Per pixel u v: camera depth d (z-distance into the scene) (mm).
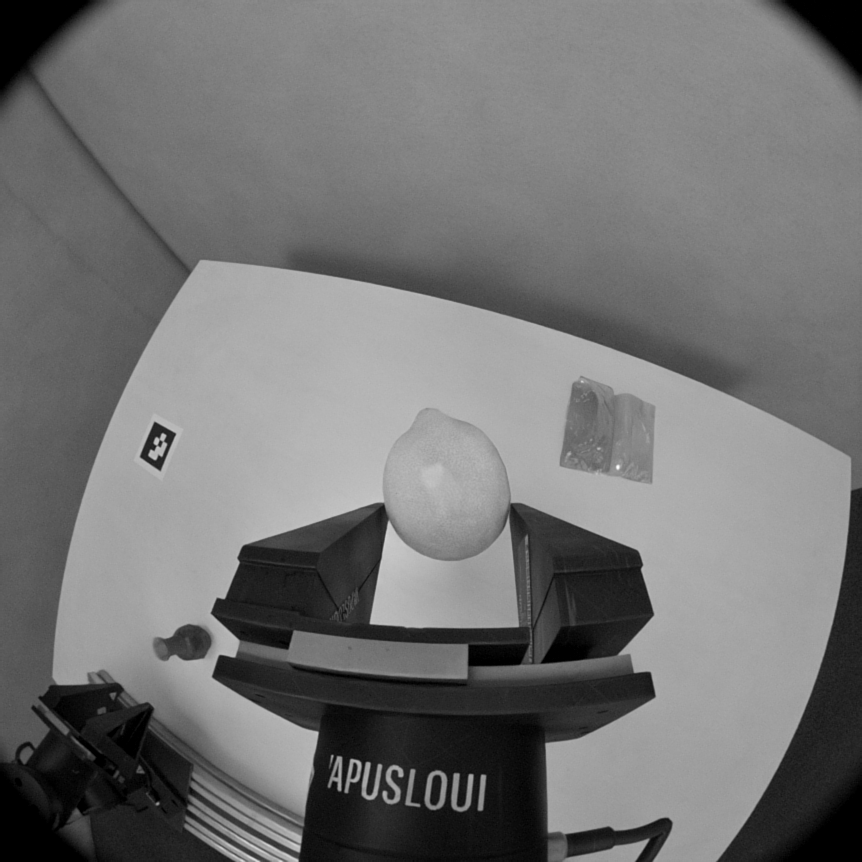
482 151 485
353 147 543
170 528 444
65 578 431
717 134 286
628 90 297
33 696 663
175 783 282
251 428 477
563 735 89
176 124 514
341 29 311
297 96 444
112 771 160
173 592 416
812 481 377
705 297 559
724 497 392
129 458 485
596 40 248
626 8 189
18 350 638
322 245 870
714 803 250
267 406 484
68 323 802
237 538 433
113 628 402
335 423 467
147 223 953
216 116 496
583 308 757
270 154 593
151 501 459
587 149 412
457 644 73
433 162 536
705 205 397
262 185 693
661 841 50
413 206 655
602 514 405
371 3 265
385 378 479
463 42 309
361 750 60
